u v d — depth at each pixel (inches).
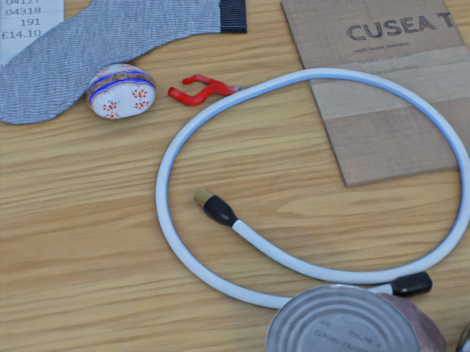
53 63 26.60
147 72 26.91
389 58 27.22
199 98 25.98
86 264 23.11
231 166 24.99
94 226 23.77
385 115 25.94
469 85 26.67
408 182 24.81
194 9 28.26
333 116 25.88
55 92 26.11
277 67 27.13
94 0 28.35
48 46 27.02
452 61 27.21
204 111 25.71
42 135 25.47
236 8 28.34
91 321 22.20
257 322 22.28
